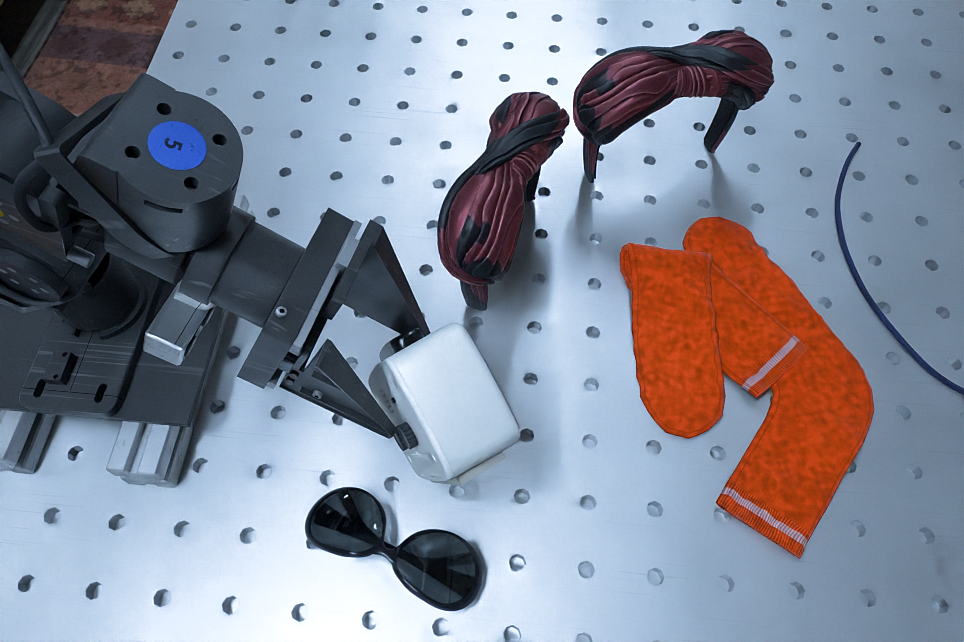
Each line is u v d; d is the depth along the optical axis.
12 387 0.559
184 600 0.530
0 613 0.526
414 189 0.709
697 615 0.525
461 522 0.556
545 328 0.636
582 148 0.733
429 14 0.828
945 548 0.547
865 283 0.658
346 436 0.589
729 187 0.710
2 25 2.024
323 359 0.399
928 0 0.839
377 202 0.701
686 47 0.608
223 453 0.582
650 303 0.634
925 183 0.712
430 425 0.437
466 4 0.836
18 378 0.563
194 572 0.539
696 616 0.524
